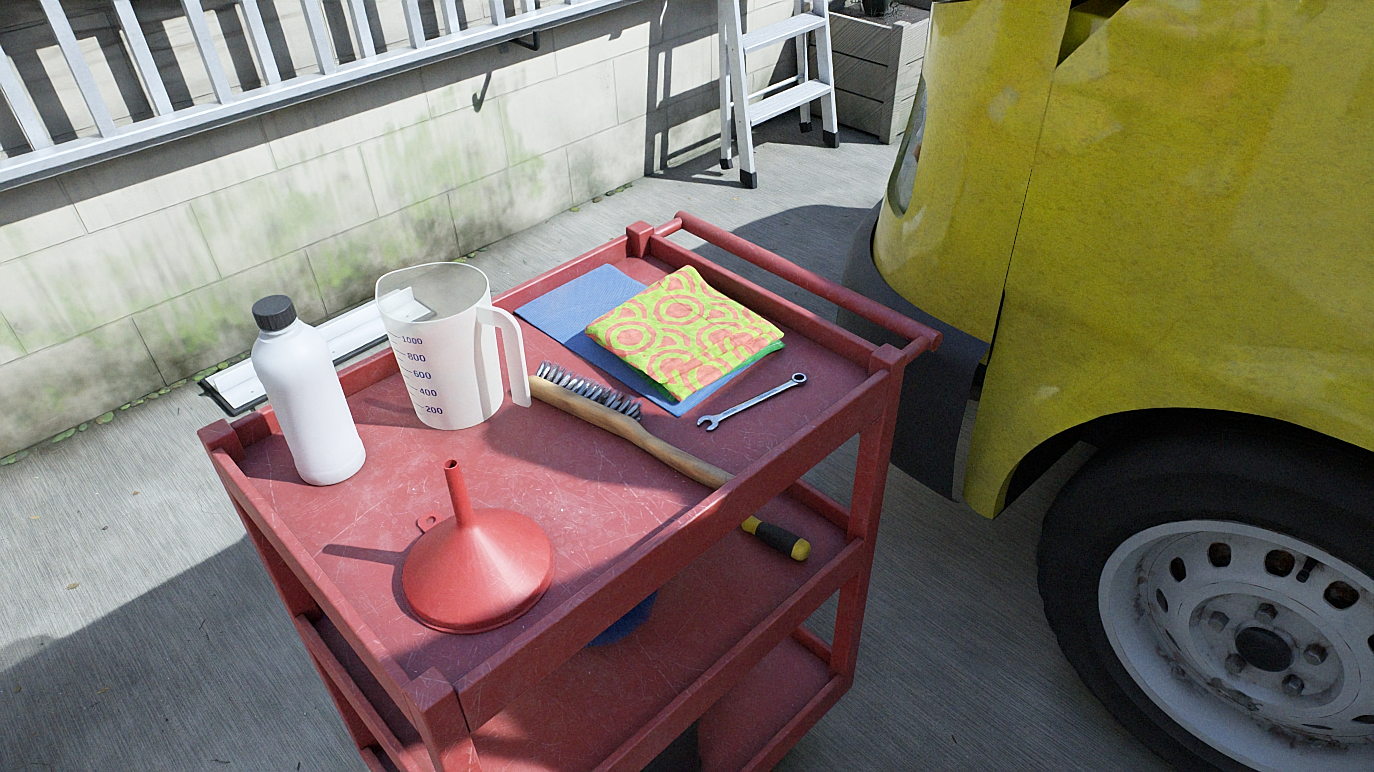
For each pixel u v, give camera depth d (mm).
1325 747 1260
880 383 967
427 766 957
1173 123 964
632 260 1230
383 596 789
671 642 1071
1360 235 884
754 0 3179
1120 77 983
